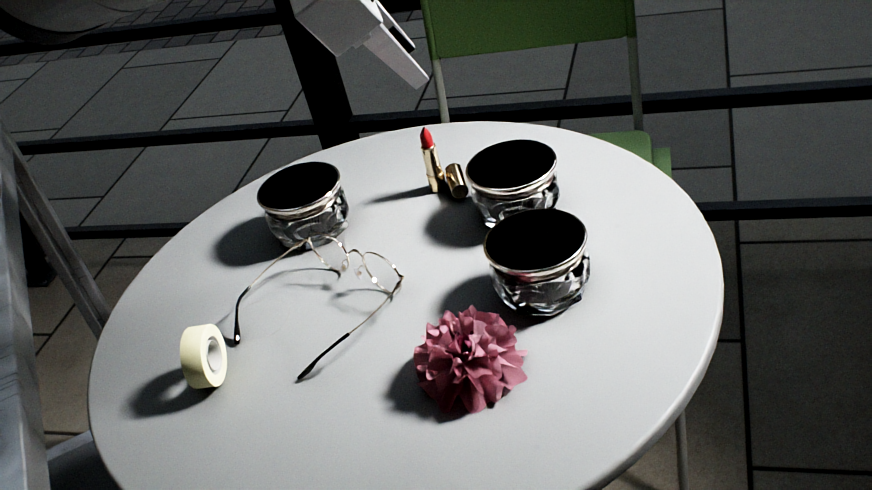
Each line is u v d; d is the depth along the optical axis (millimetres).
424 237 899
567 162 952
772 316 1727
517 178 846
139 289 933
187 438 745
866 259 1795
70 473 1438
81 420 1912
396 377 750
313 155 1081
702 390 1621
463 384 712
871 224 1874
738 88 1624
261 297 878
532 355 737
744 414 1558
